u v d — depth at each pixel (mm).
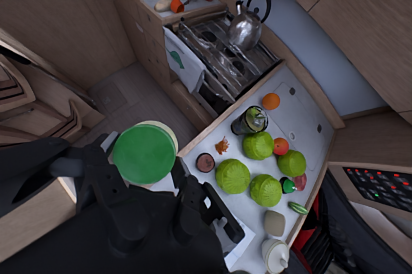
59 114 717
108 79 1214
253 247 350
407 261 538
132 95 1244
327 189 559
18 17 540
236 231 69
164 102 1315
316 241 376
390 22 281
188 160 370
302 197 443
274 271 285
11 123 600
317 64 553
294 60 571
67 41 694
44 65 669
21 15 540
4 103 505
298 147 496
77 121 763
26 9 537
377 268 642
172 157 109
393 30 284
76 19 647
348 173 459
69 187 894
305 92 609
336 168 501
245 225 347
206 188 103
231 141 420
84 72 955
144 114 1231
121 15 775
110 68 1152
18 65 528
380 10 280
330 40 449
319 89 559
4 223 555
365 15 293
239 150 419
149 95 1291
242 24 454
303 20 475
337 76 511
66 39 683
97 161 55
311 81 568
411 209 376
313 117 576
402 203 377
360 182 437
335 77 520
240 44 526
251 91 472
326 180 542
